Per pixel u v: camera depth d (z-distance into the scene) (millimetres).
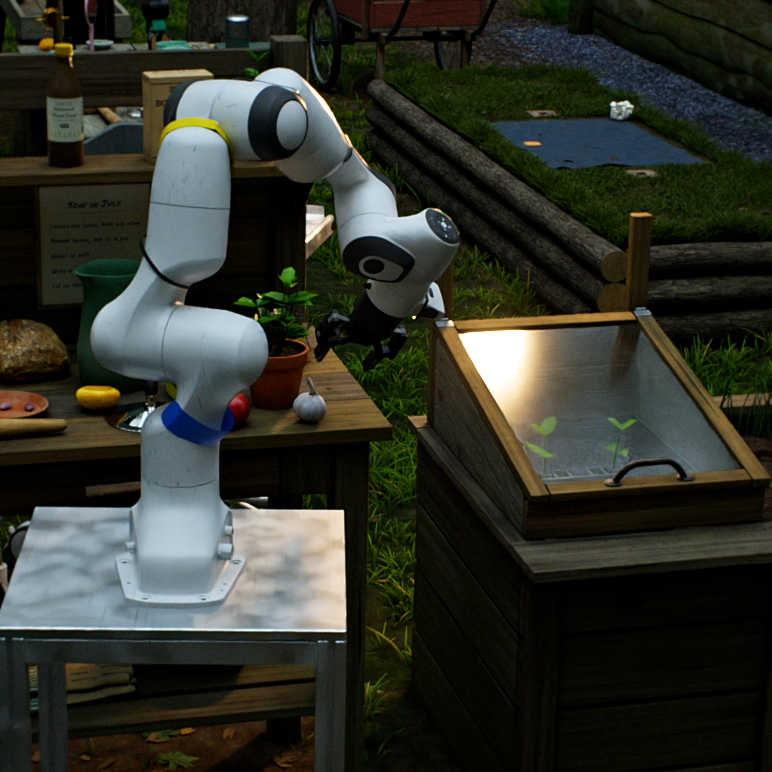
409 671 4688
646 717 3951
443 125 8628
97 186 3932
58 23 7494
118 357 2991
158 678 3888
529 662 3827
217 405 2989
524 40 12665
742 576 3908
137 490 3530
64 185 3916
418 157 8751
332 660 2942
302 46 3924
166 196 2940
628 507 3862
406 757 4318
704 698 3973
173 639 2924
